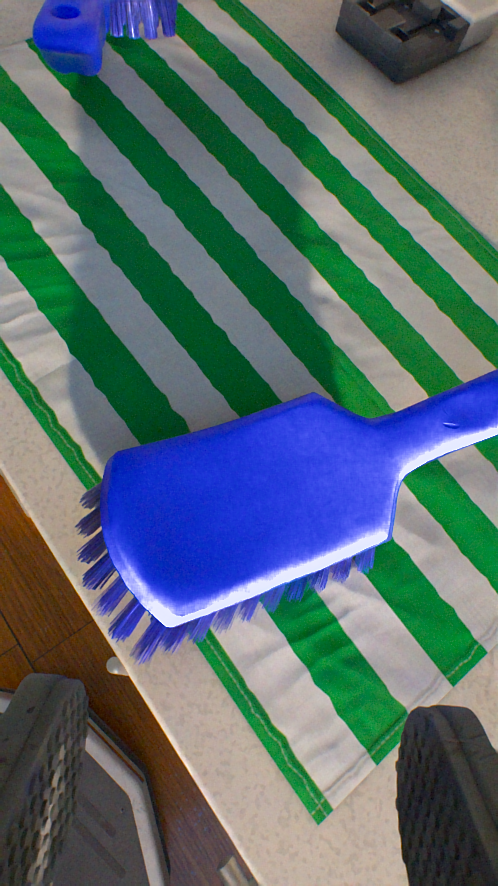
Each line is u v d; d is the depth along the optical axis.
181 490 0.202
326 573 0.240
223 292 0.322
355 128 0.396
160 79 0.388
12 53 0.379
